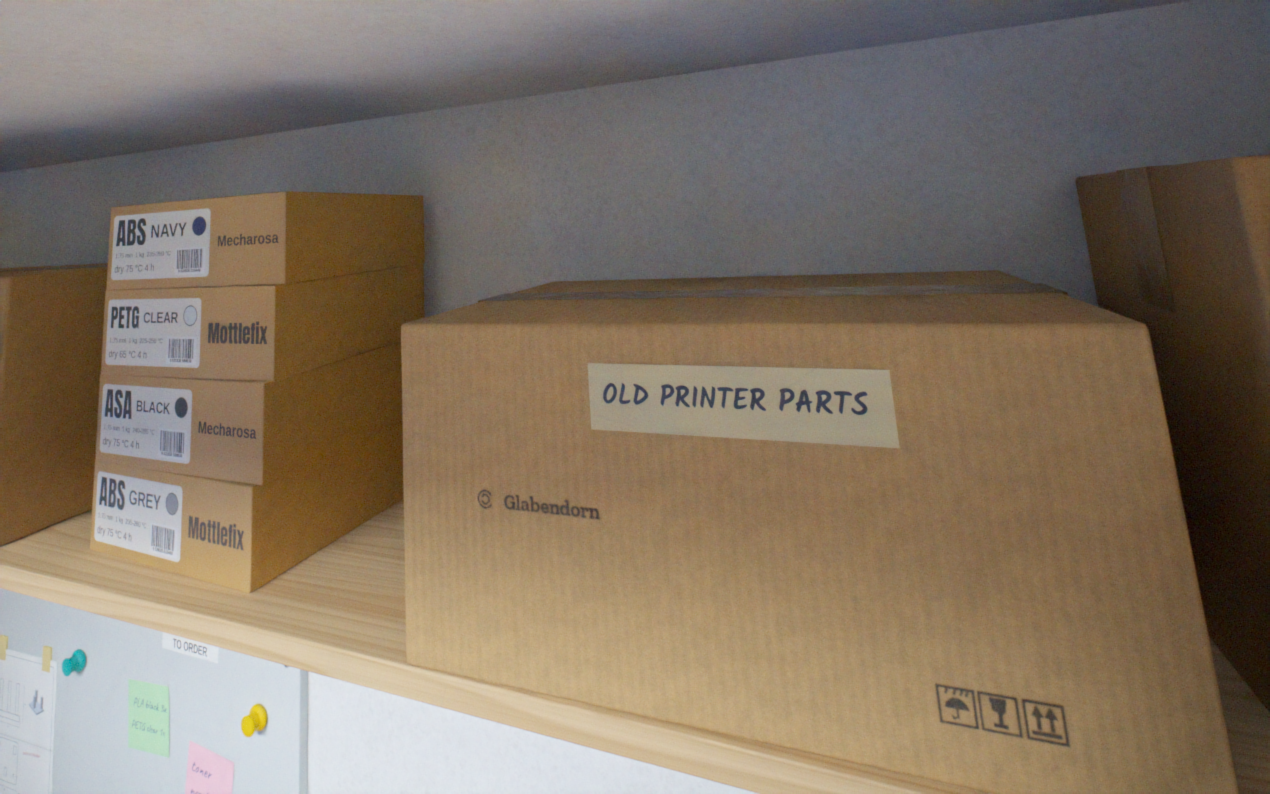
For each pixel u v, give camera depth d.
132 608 0.487
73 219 1.017
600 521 0.361
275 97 0.654
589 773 0.610
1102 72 0.524
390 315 0.649
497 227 0.722
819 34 0.540
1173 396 0.379
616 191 0.673
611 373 0.369
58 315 0.649
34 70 0.505
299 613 0.455
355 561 0.522
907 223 0.565
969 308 0.351
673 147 0.655
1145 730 0.269
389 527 0.579
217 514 0.508
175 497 0.531
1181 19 0.508
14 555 0.569
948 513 0.303
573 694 0.355
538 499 0.376
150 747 0.804
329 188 0.823
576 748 0.618
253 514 0.494
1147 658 0.271
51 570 0.538
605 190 0.678
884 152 0.579
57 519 0.628
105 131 0.785
